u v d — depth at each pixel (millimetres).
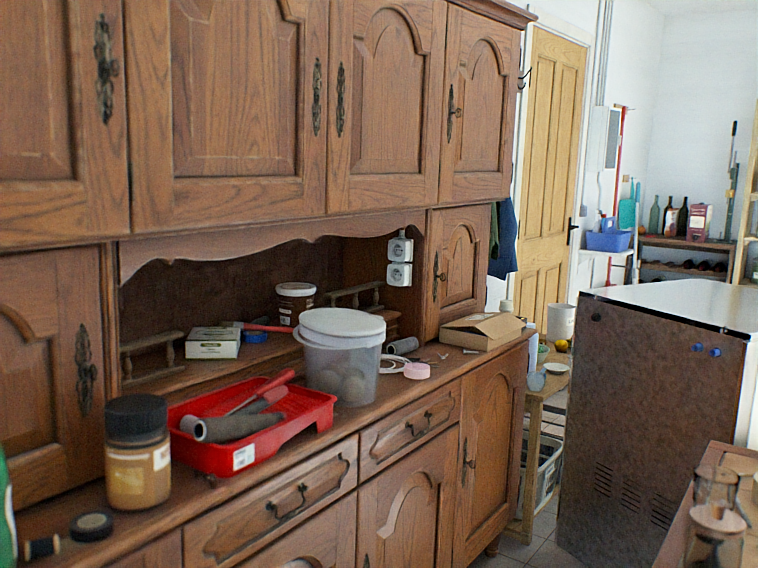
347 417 1563
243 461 1285
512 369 2319
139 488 1124
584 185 4202
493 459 2292
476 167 2165
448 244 2187
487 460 2250
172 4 1158
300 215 1483
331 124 1528
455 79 1959
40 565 988
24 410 1092
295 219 1505
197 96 1215
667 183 5435
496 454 2308
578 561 2551
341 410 1603
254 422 1328
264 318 1911
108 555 1030
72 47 1017
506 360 2265
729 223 5070
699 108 5238
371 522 1686
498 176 2284
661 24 5250
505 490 2454
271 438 1343
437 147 1927
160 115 1153
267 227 1492
